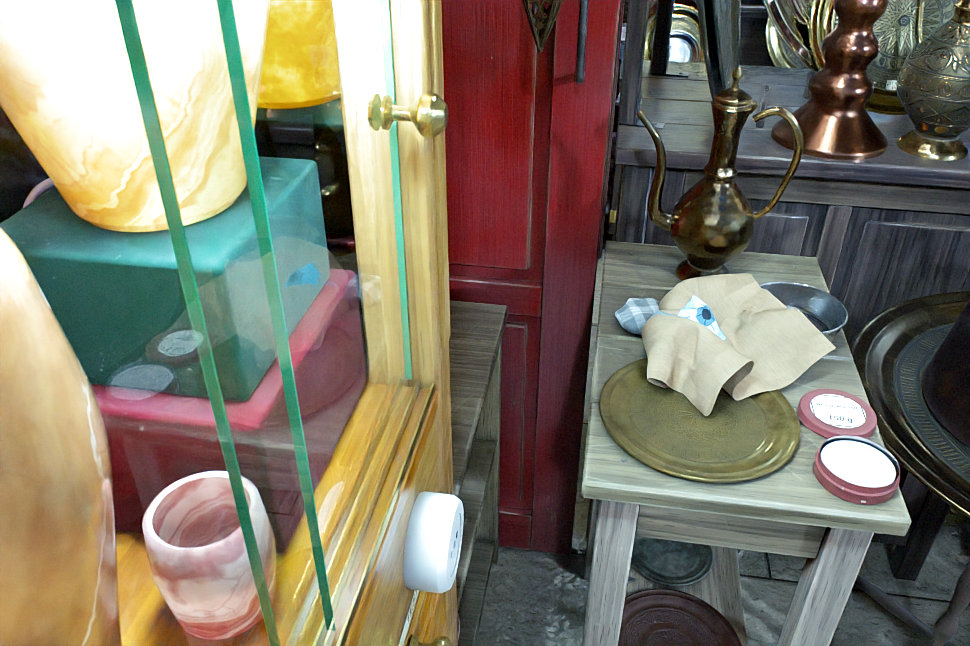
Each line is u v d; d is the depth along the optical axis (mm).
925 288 1269
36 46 331
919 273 1257
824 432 866
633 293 1120
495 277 1333
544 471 1532
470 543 1257
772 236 1265
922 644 1485
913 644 1485
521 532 1635
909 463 914
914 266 1252
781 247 1273
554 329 1350
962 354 955
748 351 974
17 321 241
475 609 1471
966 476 913
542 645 1487
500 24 1098
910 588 1591
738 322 997
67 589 265
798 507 784
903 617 1327
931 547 1551
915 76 1125
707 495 797
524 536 1640
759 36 2467
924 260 1243
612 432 862
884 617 1535
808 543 848
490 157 1207
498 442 1462
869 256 1256
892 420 988
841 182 1196
